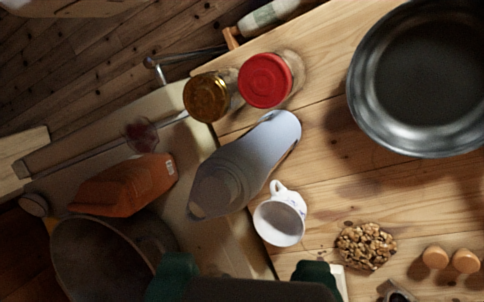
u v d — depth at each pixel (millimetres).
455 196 492
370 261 571
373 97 482
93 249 746
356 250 569
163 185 585
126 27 1557
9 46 1924
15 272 817
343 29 472
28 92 2000
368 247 560
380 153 513
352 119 512
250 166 372
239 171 355
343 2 460
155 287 136
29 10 197
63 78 1841
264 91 452
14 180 1889
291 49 511
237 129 600
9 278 803
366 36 429
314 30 488
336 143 535
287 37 507
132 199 517
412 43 441
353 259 585
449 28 420
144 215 655
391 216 542
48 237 902
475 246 506
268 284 71
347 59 484
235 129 601
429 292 562
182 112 607
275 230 581
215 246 657
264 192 624
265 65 439
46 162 787
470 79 430
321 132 539
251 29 591
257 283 71
